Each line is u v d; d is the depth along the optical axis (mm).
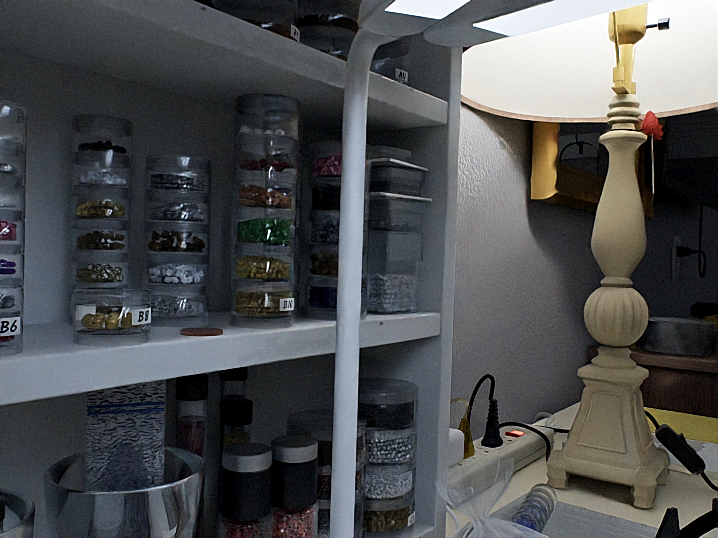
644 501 615
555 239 1032
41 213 367
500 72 803
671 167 1332
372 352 556
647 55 805
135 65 370
